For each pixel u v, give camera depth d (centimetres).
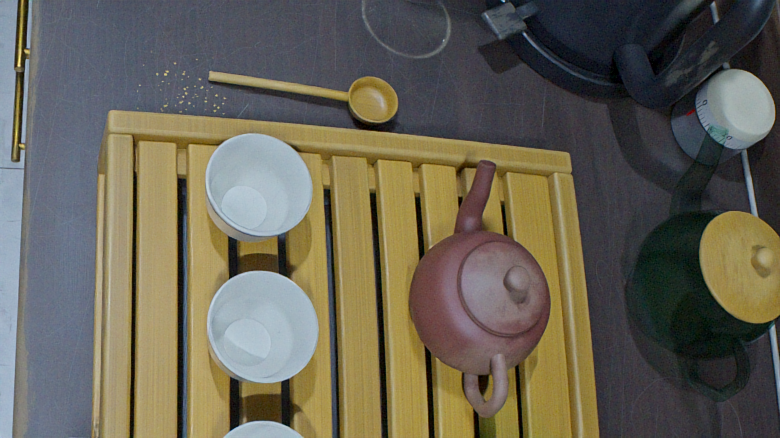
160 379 57.9
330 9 72.0
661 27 63.9
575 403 58.5
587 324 59.5
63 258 66.2
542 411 58.8
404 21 72.2
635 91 64.7
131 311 58.2
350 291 59.8
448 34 72.2
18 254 160.4
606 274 68.4
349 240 60.6
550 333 60.0
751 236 58.9
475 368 55.2
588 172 70.3
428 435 58.1
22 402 63.8
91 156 68.0
